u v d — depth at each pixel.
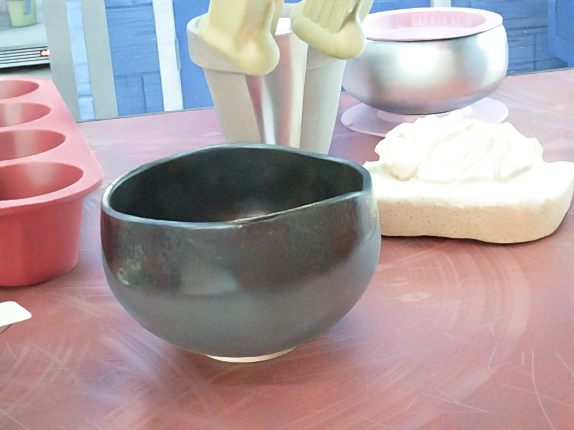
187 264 0.502
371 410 0.504
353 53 0.522
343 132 0.908
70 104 2.548
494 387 0.516
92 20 2.501
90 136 0.949
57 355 0.576
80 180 0.662
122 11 3.606
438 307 0.597
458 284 0.622
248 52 0.476
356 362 0.547
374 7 3.740
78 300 0.638
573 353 0.540
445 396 0.511
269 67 0.480
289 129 0.682
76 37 2.508
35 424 0.513
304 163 0.598
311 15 0.527
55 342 0.590
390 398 0.513
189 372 0.549
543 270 0.632
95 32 2.510
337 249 0.515
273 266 0.501
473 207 0.661
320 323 0.528
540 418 0.488
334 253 0.514
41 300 0.642
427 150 0.694
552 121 0.896
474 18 0.934
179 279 0.505
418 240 0.686
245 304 0.504
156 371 0.553
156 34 3.644
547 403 0.499
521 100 0.959
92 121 0.993
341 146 0.874
